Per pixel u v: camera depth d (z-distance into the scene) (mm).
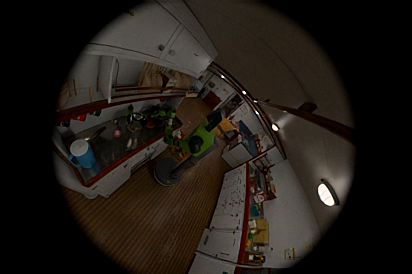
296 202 1032
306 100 252
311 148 435
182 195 1657
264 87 652
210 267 672
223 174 2889
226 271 538
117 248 506
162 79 744
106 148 568
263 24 134
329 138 208
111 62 248
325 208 363
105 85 334
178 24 298
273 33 141
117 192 959
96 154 484
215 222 1464
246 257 623
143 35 247
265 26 137
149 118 1041
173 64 582
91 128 520
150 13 167
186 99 4331
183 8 216
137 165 1151
